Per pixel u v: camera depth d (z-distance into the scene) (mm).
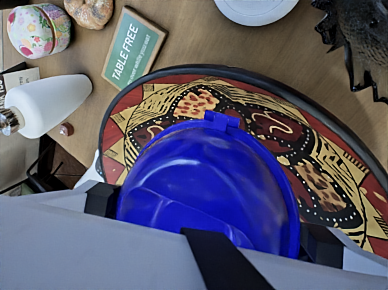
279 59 277
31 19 355
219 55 310
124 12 346
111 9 357
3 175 1668
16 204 57
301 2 249
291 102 170
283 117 216
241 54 296
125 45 363
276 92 173
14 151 1637
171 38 335
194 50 324
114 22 374
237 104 252
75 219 54
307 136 211
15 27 360
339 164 195
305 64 266
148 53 348
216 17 296
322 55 255
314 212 247
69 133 513
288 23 261
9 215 52
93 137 494
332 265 78
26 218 51
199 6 302
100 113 459
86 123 490
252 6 248
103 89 434
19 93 333
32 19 355
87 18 361
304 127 201
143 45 348
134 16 340
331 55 251
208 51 315
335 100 263
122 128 292
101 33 394
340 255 78
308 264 51
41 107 336
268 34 274
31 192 1401
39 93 343
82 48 427
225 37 299
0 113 321
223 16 292
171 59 346
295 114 192
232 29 292
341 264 77
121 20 353
